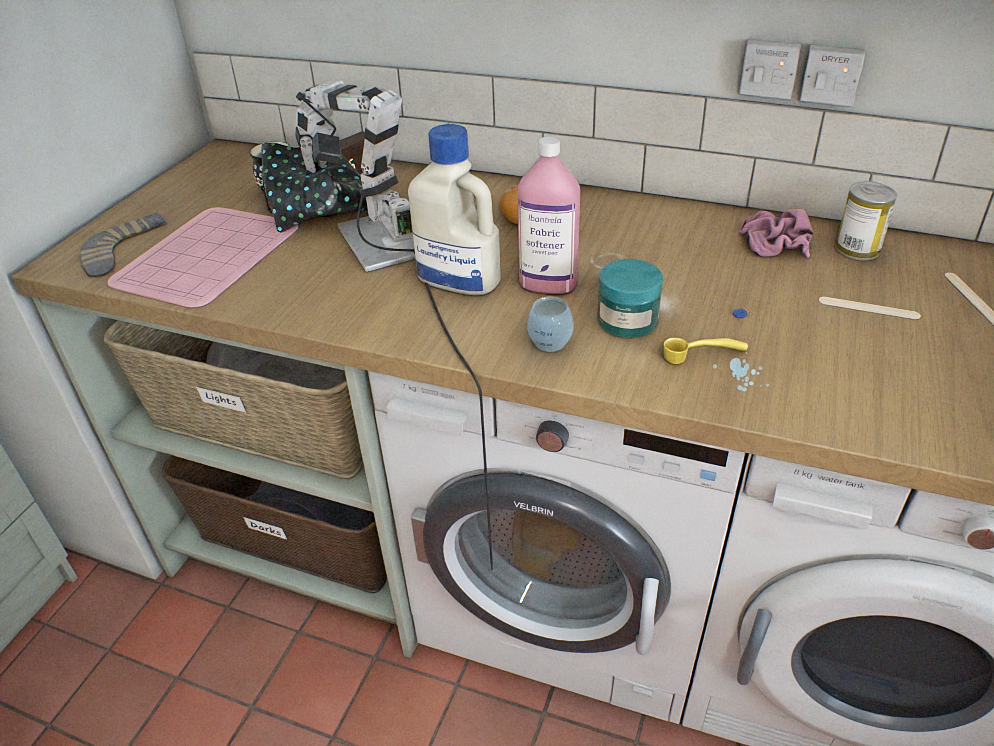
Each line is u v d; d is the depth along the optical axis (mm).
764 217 1371
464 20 1449
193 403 1540
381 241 1380
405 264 1357
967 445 981
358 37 1543
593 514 1249
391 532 1519
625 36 1366
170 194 1604
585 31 1385
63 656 1796
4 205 1361
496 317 1228
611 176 1530
